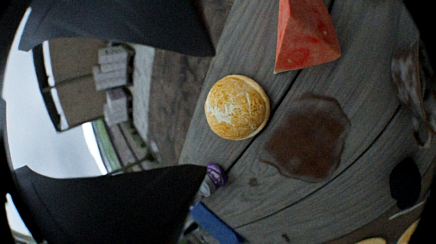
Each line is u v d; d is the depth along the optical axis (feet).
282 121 0.619
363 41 0.235
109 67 6.835
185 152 1.338
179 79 5.007
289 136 0.611
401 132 0.175
